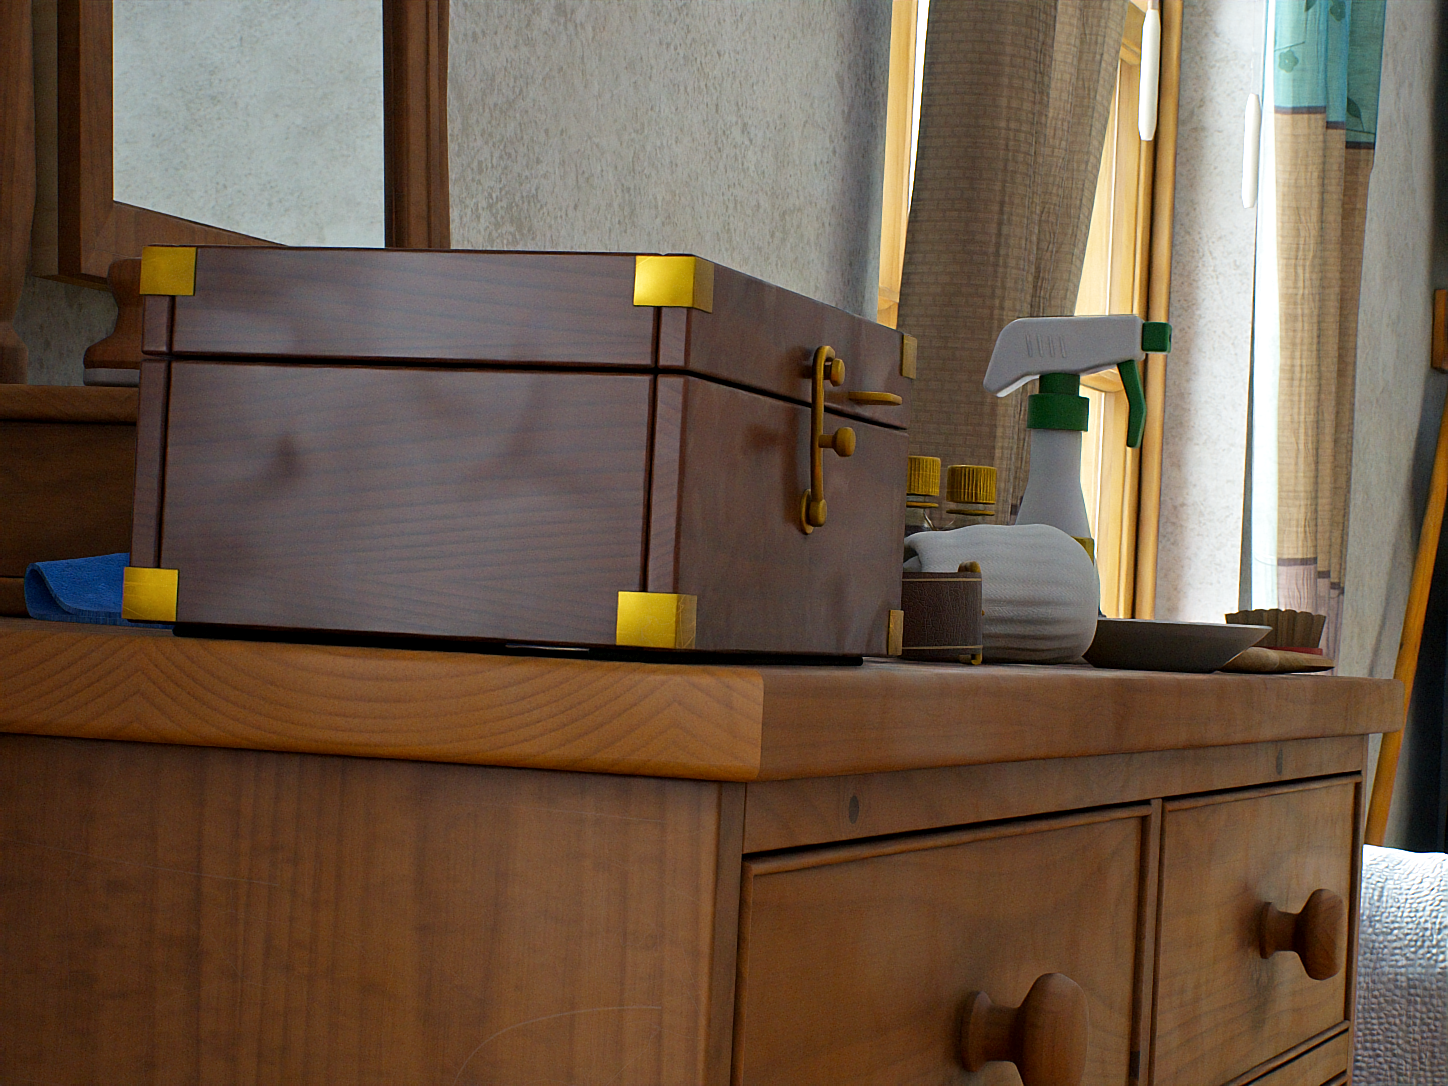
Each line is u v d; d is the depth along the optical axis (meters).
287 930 0.943
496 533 0.929
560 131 2.108
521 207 2.057
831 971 1.006
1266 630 1.570
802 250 2.546
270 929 0.944
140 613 0.957
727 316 0.945
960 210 2.618
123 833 0.960
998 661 1.445
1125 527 4.034
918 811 1.075
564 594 0.922
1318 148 3.812
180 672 0.939
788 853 0.969
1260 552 3.932
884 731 0.986
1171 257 4.130
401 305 0.939
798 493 1.016
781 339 0.993
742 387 0.971
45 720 0.952
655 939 0.909
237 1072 0.946
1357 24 3.993
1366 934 2.681
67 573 1.251
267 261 0.951
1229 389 4.109
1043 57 2.733
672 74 2.282
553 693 0.904
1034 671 1.241
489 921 0.924
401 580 0.936
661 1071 0.907
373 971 0.934
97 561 1.261
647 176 2.247
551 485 0.925
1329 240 3.871
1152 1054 1.400
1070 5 2.811
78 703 0.949
